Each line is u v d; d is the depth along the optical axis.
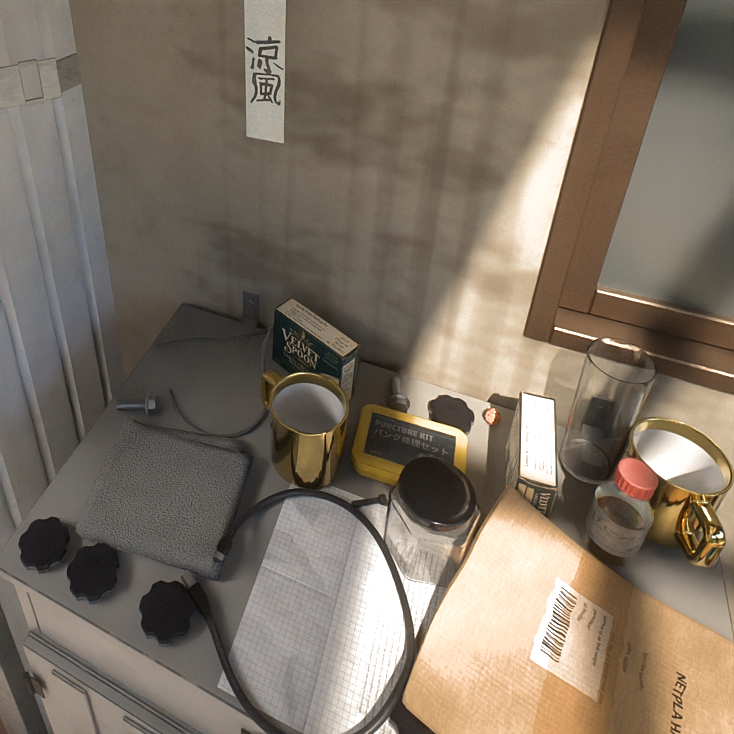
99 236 0.970
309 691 0.540
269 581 0.615
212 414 0.782
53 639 0.696
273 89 0.659
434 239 0.725
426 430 0.717
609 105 0.578
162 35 0.767
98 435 0.763
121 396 0.811
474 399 0.784
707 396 0.664
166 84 0.797
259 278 0.875
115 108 0.853
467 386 0.798
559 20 0.569
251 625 0.584
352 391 0.786
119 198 0.928
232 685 0.541
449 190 0.690
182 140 0.826
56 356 0.924
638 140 0.611
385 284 0.784
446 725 0.504
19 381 0.856
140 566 0.633
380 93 0.676
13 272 0.805
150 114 0.831
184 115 0.806
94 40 0.817
